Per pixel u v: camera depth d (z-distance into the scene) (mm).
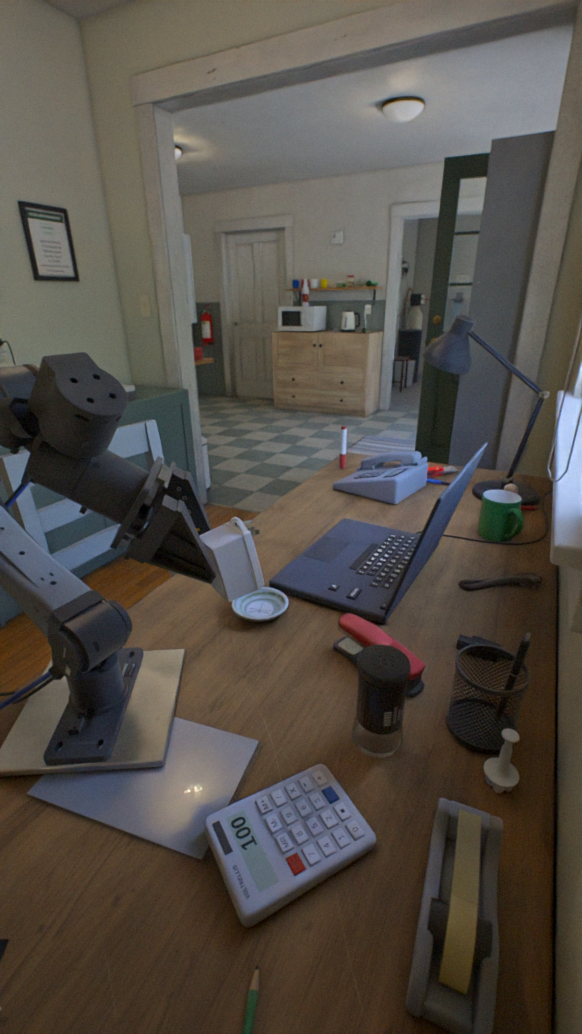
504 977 381
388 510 1226
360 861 461
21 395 461
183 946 402
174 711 625
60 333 2494
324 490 1361
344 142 4089
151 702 628
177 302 2653
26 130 2161
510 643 749
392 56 1845
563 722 581
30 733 585
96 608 568
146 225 2528
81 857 468
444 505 733
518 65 2775
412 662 647
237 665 711
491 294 2084
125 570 2442
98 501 462
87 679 577
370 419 5443
